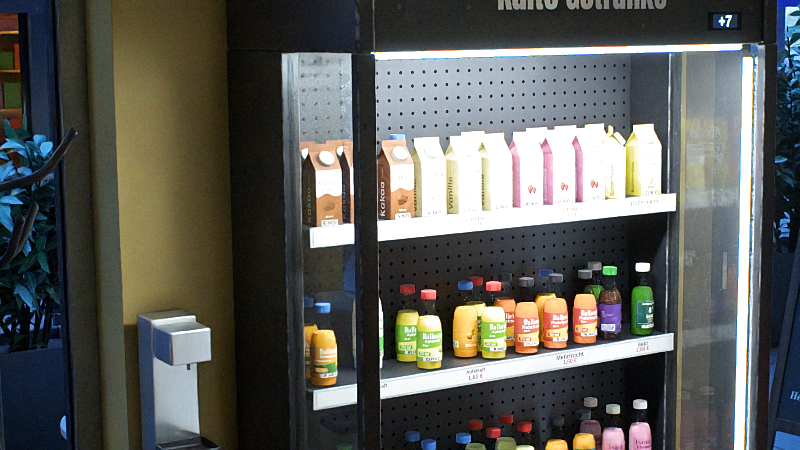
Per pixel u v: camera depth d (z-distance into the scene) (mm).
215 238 3094
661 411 3484
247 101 2985
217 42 3044
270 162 2915
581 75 3402
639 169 3348
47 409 5662
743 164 3161
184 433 2997
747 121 3140
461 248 3281
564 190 3232
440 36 2674
